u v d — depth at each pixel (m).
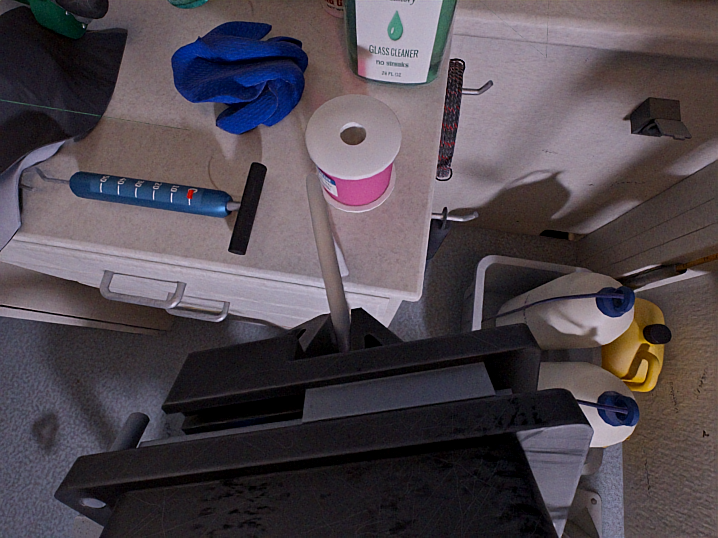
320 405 0.075
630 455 1.004
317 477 0.064
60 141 0.349
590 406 0.587
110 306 0.890
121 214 0.347
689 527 0.801
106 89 0.383
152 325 1.070
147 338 1.166
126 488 0.070
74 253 0.382
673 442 0.874
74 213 0.349
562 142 0.749
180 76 0.333
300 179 0.351
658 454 0.912
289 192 0.348
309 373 0.079
